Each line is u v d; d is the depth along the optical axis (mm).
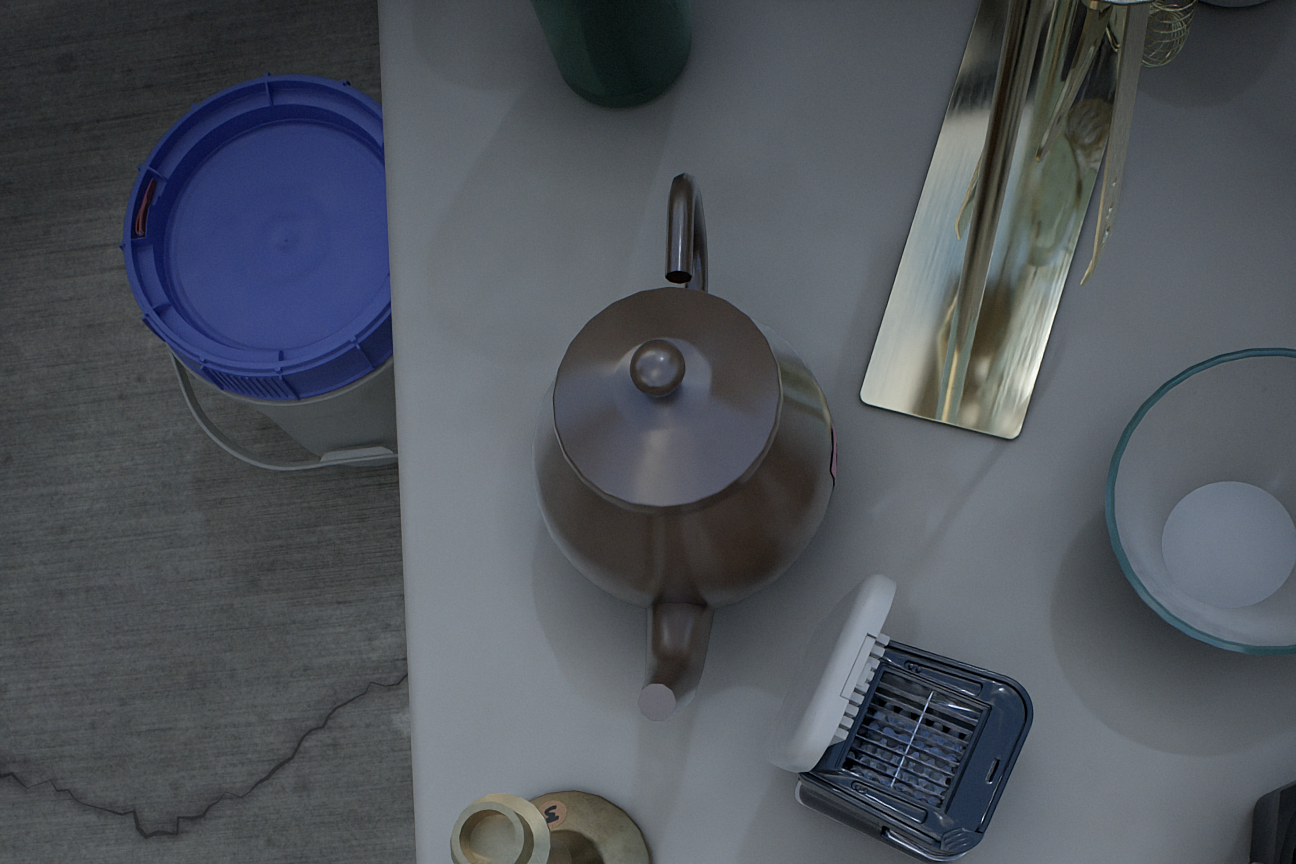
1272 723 597
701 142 658
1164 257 626
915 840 542
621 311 525
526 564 646
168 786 1444
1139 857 598
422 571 651
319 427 1339
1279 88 628
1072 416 623
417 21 683
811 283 644
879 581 472
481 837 493
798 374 550
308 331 1220
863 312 640
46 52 1558
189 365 1244
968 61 644
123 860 1441
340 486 1458
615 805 624
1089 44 516
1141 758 602
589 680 636
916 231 638
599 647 637
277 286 1227
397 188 675
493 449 654
